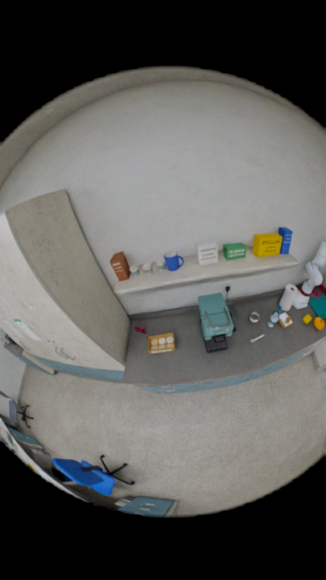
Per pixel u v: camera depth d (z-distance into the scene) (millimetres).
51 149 296
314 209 547
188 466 653
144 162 513
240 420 987
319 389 741
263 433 739
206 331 743
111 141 394
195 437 964
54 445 623
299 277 1014
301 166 354
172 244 854
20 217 273
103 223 735
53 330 668
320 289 958
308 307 889
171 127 364
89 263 800
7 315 621
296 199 550
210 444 852
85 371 1291
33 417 926
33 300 486
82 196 598
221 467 548
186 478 496
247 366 761
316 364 1002
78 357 953
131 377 877
